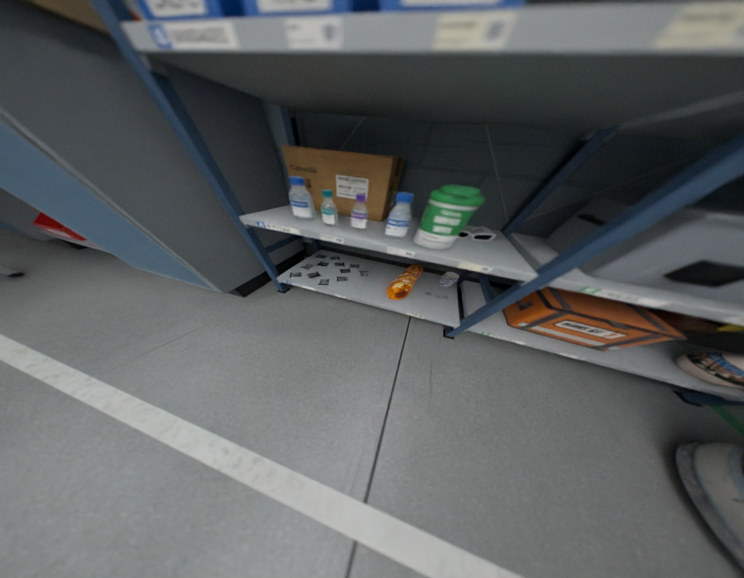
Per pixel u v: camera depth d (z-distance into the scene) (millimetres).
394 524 328
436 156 522
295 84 305
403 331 708
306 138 586
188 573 273
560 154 445
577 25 148
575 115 302
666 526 357
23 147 292
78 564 271
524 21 154
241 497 337
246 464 372
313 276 766
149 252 535
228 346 586
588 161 440
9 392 434
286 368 545
